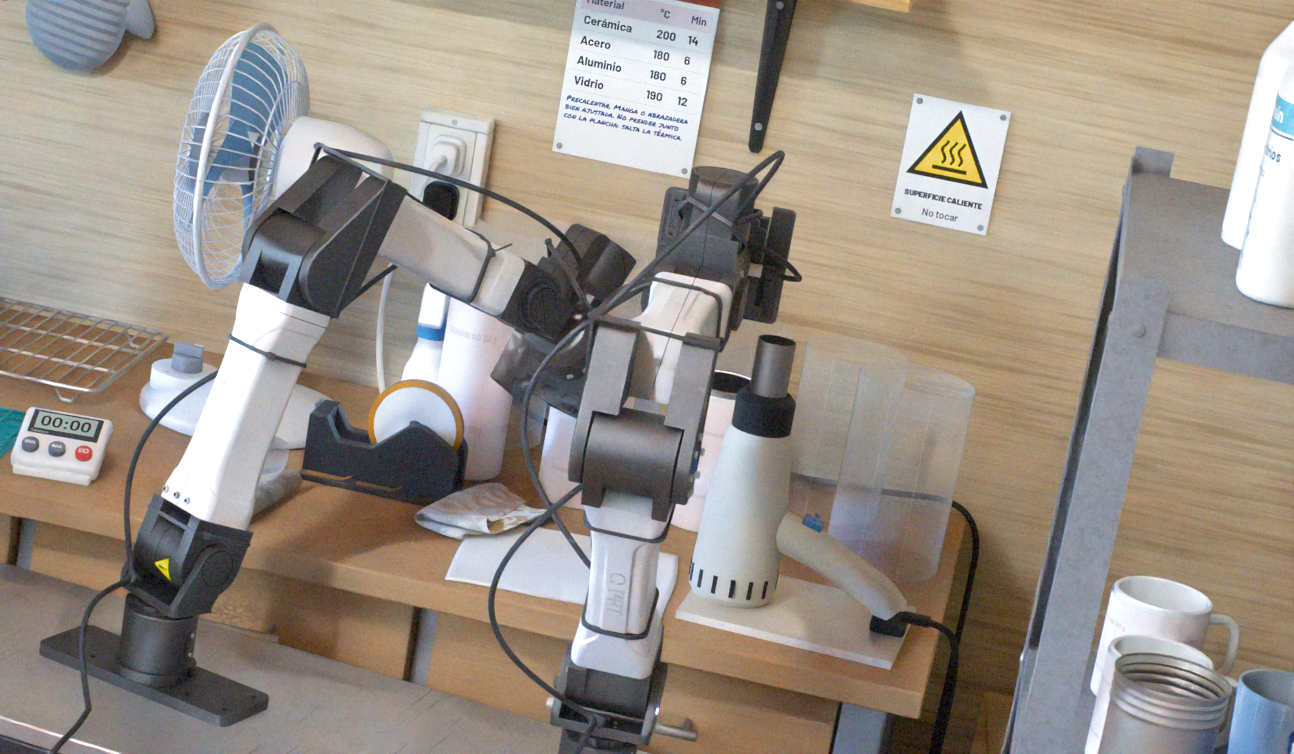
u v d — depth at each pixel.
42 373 3.094
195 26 3.187
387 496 2.902
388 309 3.228
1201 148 3.037
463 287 2.635
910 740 3.246
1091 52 3.032
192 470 2.520
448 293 2.659
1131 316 2.037
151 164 3.233
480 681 2.752
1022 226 3.088
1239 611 3.149
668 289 2.387
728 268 2.492
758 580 2.748
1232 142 3.030
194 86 3.204
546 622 2.692
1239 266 2.131
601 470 2.230
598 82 3.124
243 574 2.766
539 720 2.751
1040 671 2.110
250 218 3.229
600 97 3.127
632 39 3.107
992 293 3.110
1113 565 3.160
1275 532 3.121
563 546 2.851
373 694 2.612
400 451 2.908
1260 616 3.146
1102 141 3.052
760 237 2.608
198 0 3.179
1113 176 3.059
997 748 3.017
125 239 3.260
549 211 3.170
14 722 2.436
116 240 3.262
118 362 3.100
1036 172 3.072
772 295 2.637
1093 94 3.042
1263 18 2.995
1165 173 2.507
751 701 2.711
